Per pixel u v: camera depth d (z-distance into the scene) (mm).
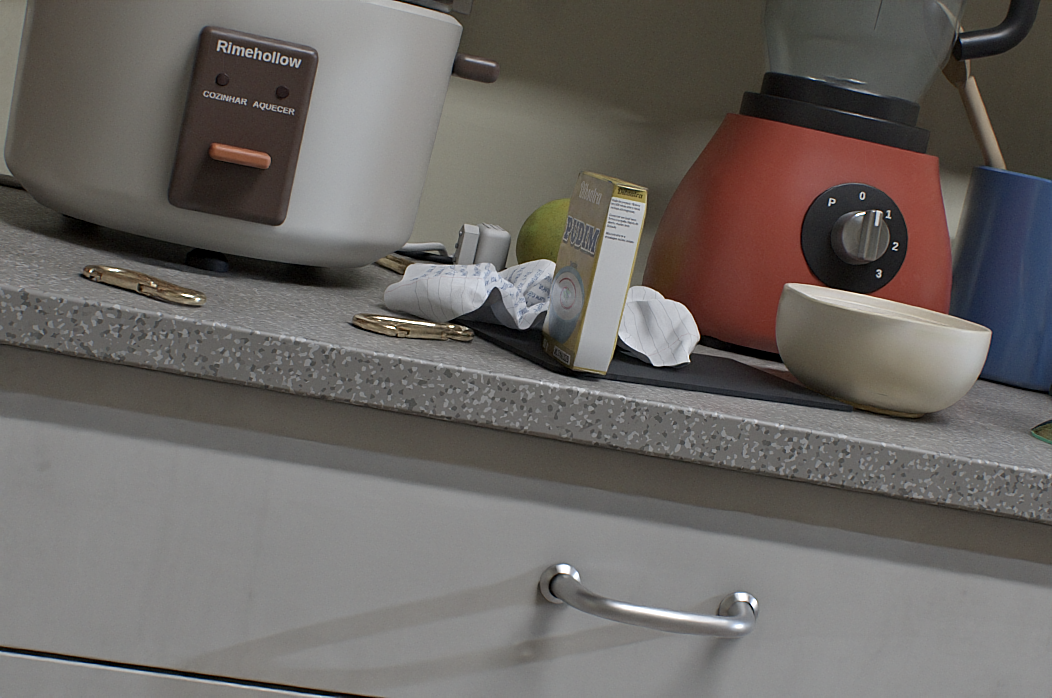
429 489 994
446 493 996
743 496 1029
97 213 1117
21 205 1246
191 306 976
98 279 989
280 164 1083
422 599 1002
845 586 1050
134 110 1090
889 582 1055
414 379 967
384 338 1009
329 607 993
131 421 957
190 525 972
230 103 1072
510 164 1496
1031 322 1436
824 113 1286
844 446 1020
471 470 996
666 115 1515
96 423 954
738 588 1037
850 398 1128
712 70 1517
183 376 959
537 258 1365
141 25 1084
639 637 1030
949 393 1125
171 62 1082
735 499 1028
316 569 988
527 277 1208
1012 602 1072
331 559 989
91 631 970
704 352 1250
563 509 1010
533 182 1502
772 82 1323
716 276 1276
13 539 955
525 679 1021
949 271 1317
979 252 1455
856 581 1051
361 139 1123
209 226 1101
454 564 1003
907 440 1050
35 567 959
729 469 1025
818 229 1269
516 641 1017
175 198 1076
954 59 1466
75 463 955
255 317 985
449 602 1006
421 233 1491
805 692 1055
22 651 971
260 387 953
